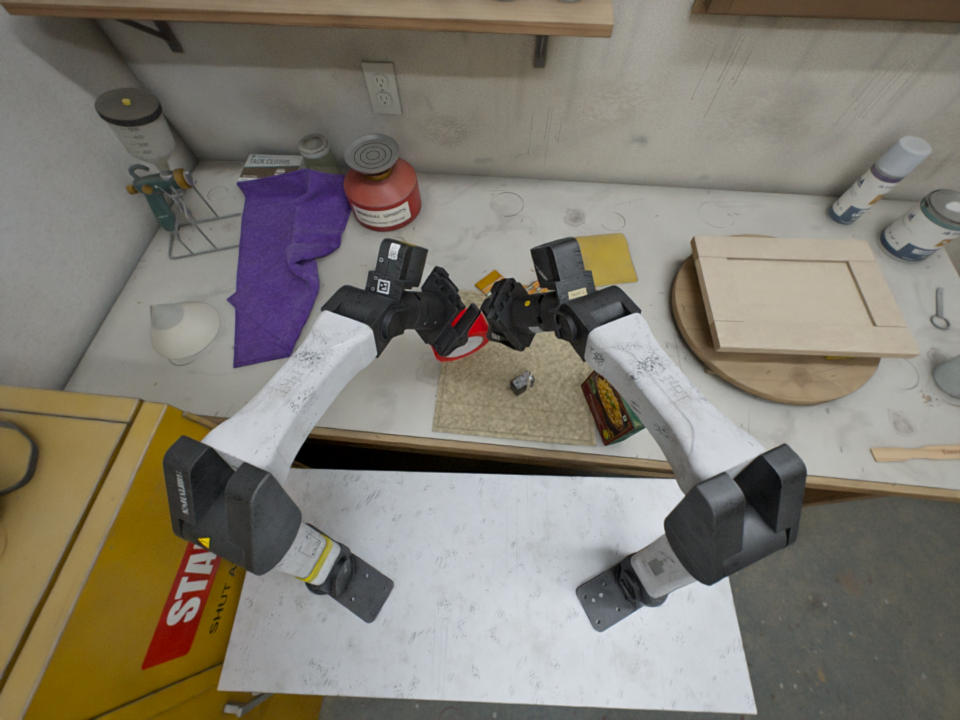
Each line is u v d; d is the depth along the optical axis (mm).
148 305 931
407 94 923
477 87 893
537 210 1041
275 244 999
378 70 877
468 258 976
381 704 1296
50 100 783
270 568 377
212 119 1033
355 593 673
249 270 965
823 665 1322
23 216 756
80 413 564
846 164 967
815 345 740
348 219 1038
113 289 940
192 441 337
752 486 349
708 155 983
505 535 717
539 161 1046
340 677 632
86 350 891
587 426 785
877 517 1515
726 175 1027
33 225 773
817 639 1353
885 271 940
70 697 471
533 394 815
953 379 820
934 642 1344
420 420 800
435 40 818
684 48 786
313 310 917
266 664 640
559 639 649
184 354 864
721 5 684
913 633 1356
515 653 641
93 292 895
